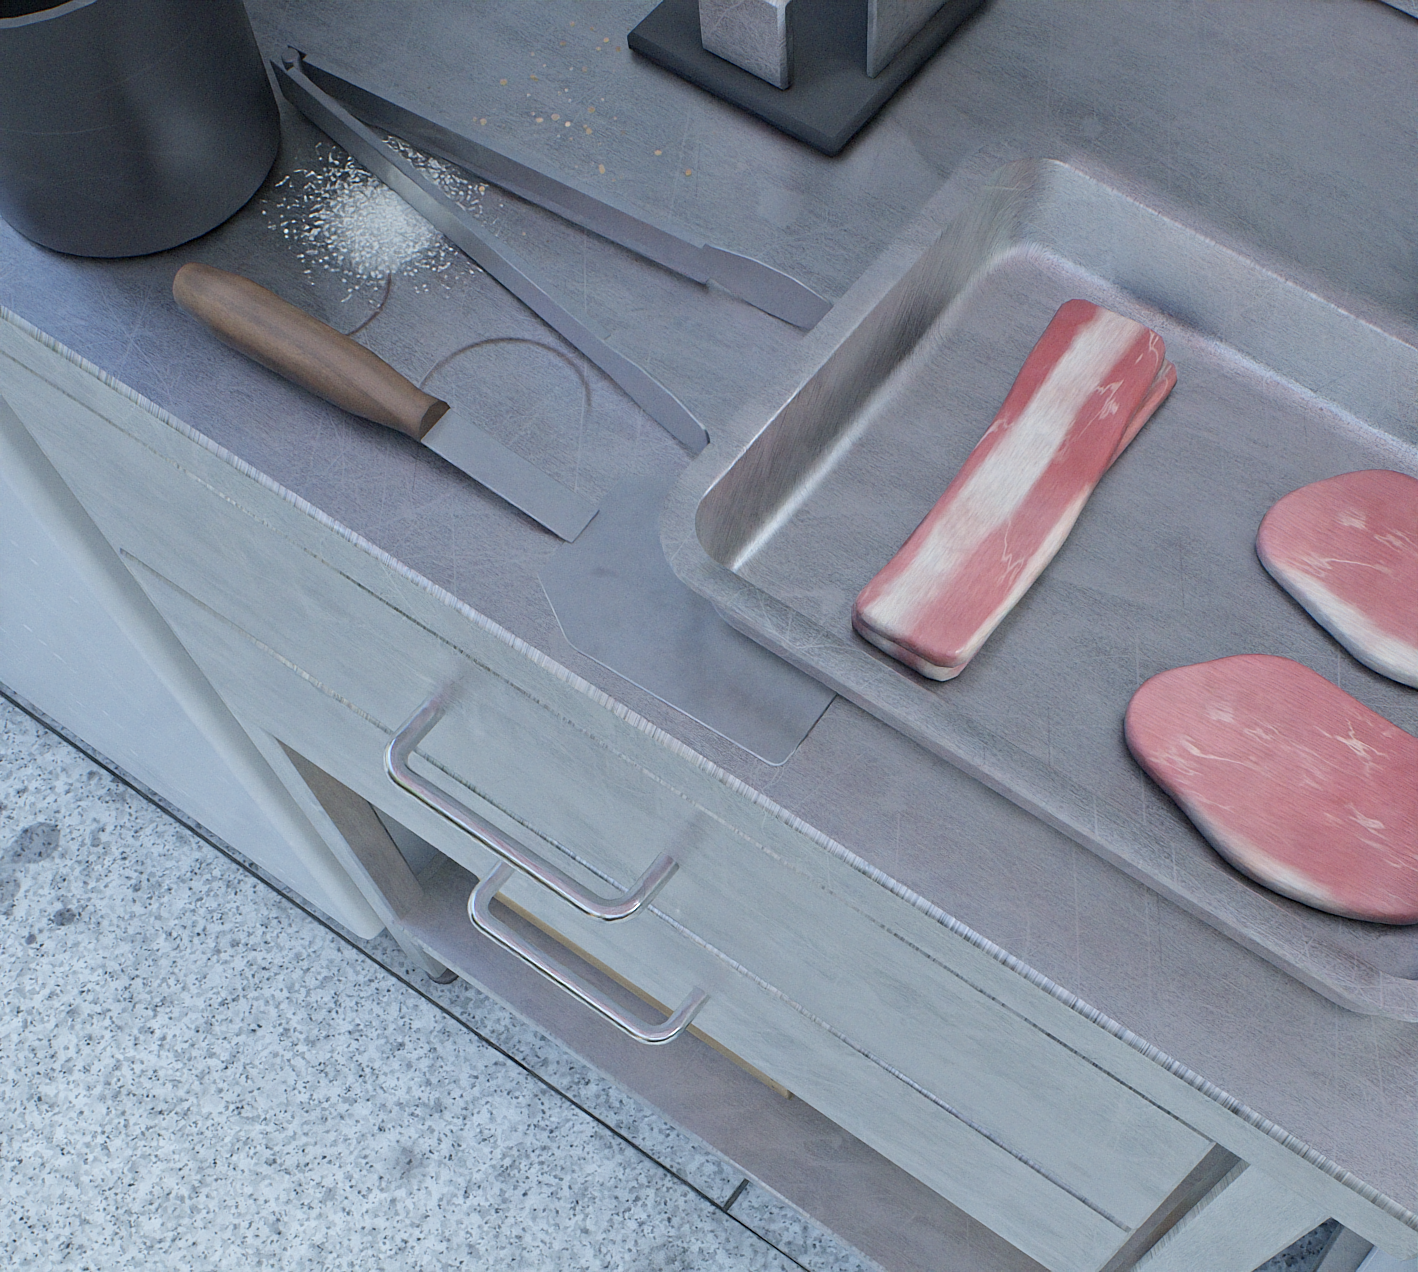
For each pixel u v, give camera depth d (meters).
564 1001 1.214
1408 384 0.506
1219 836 0.471
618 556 0.519
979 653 0.502
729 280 0.550
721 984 0.712
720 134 0.582
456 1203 1.326
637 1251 1.311
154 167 0.533
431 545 0.523
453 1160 1.339
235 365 0.549
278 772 1.029
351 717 0.731
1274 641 0.503
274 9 0.606
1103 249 0.537
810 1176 1.166
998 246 0.548
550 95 0.589
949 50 0.595
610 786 0.575
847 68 0.582
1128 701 0.496
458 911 1.241
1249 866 0.468
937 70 0.592
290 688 0.759
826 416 0.514
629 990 1.205
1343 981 0.425
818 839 0.487
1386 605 0.496
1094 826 0.441
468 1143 1.344
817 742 0.497
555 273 0.561
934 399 0.535
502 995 1.217
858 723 0.499
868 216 0.568
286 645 0.697
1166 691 0.486
